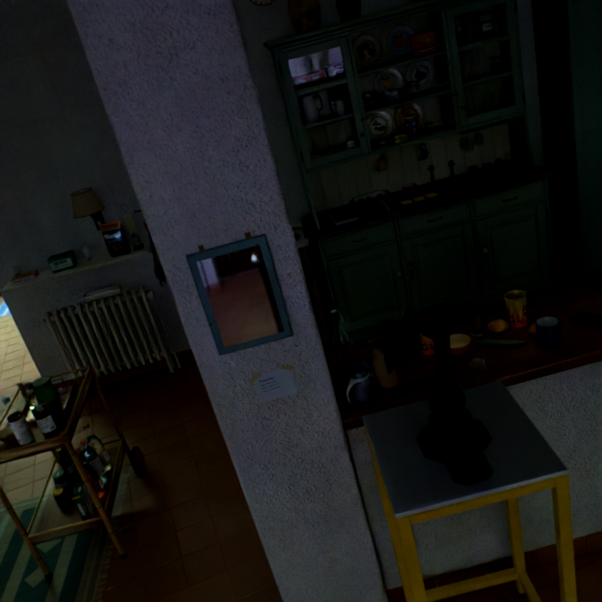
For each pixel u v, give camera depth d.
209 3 1.597
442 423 1.863
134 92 1.662
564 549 1.816
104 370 4.872
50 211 4.466
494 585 2.601
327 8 4.139
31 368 5.673
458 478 1.752
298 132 4.145
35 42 4.026
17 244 4.534
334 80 4.067
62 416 3.189
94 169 4.385
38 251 4.572
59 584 3.193
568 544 1.809
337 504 2.302
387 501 2.248
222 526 3.292
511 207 4.339
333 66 4.180
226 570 3.018
